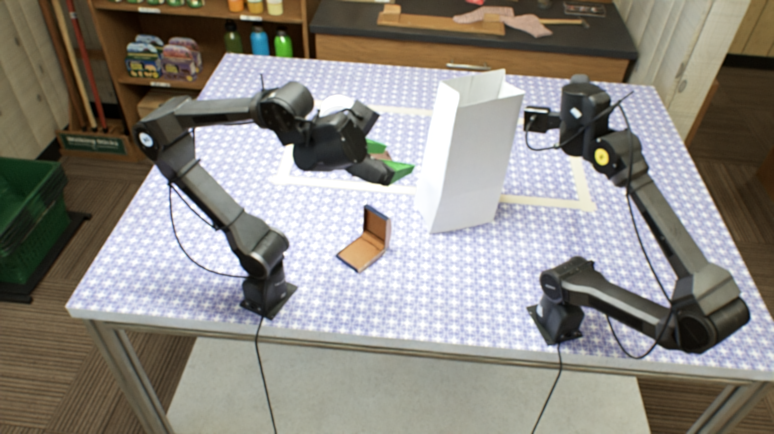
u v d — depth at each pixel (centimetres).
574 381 172.7
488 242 126.6
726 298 75.8
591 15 227.1
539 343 107.3
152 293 112.2
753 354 107.3
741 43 368.0
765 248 252.4
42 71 260.8
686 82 177.5
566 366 110.9
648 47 200.9
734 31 165.1
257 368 171.5
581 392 170.0
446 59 215.6
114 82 250.1
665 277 121.0
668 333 80.8
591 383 172.4
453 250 124.3
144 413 141.6
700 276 75.6
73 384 190.1
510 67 215.3
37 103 259.6
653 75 194.0
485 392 168.8
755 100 348.7
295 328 107.5
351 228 128.0
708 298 74.9
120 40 249.0
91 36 272.6
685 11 173.5
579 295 96.5
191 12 225.4
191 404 162.0
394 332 107.8
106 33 237.8
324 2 225.4
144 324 112.5
